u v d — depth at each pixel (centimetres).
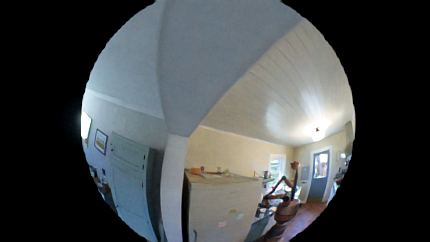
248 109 90.5
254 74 50.8
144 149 71.5
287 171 223.4
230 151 156.6
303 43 17.0
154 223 44.0
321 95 41.2
